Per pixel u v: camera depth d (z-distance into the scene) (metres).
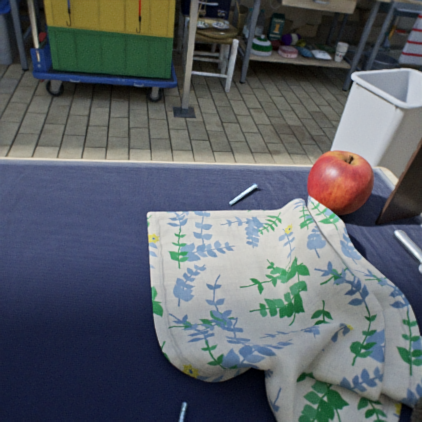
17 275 0.307
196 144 1.867
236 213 0.405
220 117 2.131
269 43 2.512
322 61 2.620
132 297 0.307
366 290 0.289
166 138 1.873
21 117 1.824
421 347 0.282
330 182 0.389
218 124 2.062
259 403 0.257
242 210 0.412
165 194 0.414
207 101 2.267
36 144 1.678
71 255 0.331
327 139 2.112
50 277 0.310
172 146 1.821
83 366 0.259
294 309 0.310
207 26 2.286
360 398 0.267
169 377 0.261
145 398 0.248
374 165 1.486
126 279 0.320
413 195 0.416
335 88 2.753
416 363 0.275
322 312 0.303
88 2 1.762
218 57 2.902
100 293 0.305
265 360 0.237
